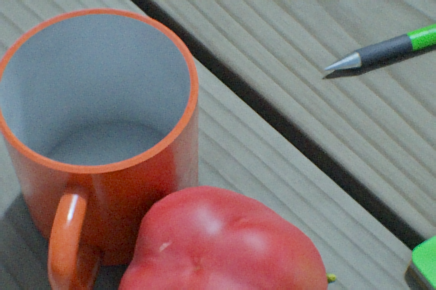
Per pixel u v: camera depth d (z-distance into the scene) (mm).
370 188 443
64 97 427
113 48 408
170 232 346
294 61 484
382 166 449
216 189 363
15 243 425
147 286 343
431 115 466
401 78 478
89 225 383
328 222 432
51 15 500
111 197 364
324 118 464
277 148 454
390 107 468
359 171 447
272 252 340
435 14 502
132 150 446
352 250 424
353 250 424
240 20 499
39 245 425
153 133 452
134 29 394
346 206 437
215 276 338
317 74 480
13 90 387
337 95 472
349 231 430
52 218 389
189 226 345
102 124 454
